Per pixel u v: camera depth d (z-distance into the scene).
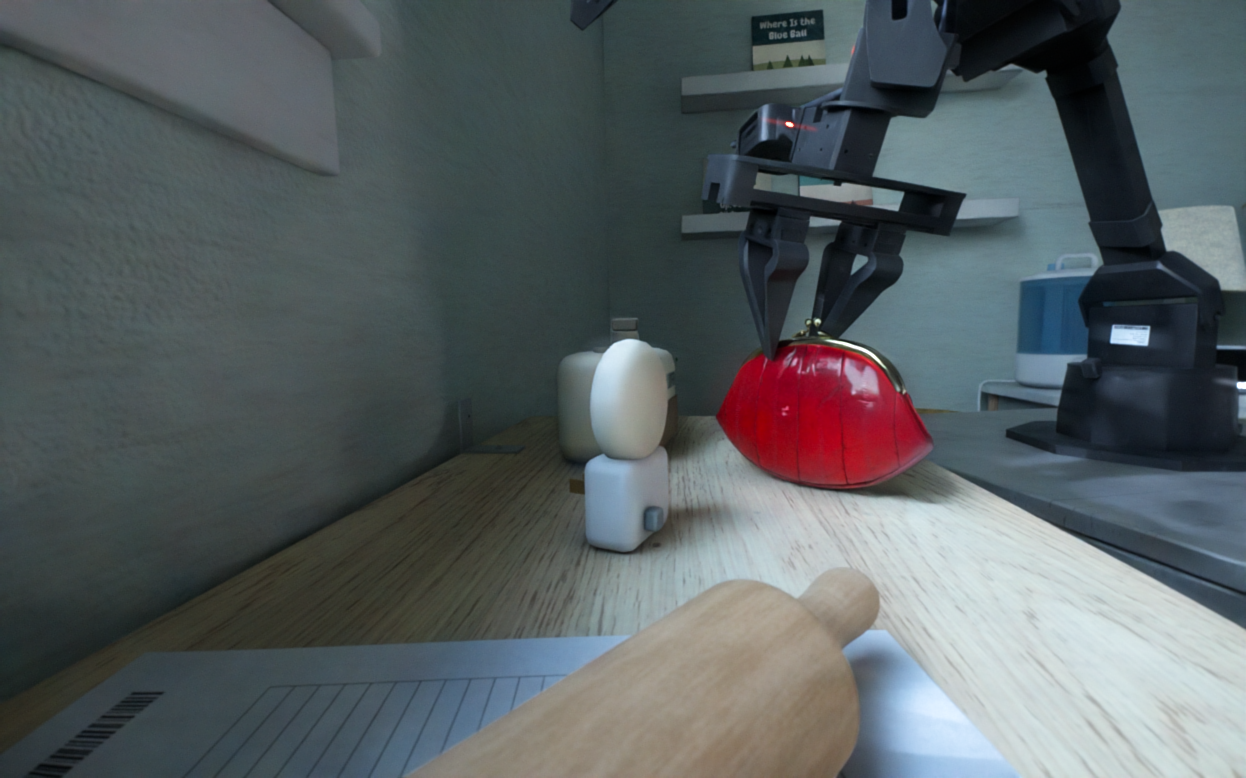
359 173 0.343
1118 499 0.380
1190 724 0.130
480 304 0.540
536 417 0.636
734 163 0.280
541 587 0.209
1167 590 0.199
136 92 0.198
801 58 1.305
